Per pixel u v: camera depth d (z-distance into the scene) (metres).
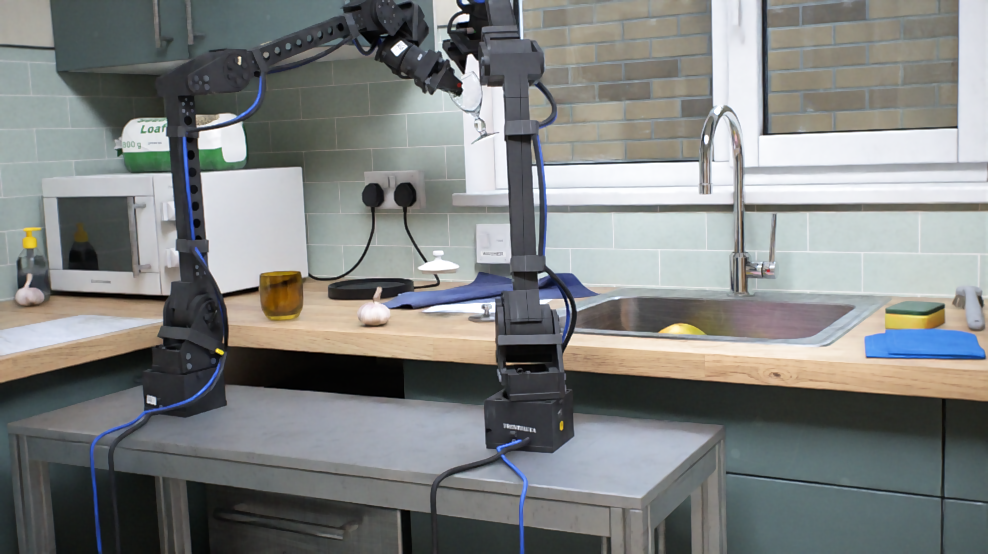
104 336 1.981
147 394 1.800
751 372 1.581
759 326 2.079
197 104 2.853
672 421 1.617
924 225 2.032
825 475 1.588
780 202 2.136
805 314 2.036
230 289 2.421
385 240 2.620
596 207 2.346
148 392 1.798
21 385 1.882
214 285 1.756
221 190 2.389
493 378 1.839
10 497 1.869
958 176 2.111
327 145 2.668
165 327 1.811
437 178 2.529
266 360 2.336
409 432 1.614
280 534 2.100
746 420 1.635
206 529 2.208
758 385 1.620
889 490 1.548
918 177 2.146
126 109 2.806
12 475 1.775
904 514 1.541
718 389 1.651
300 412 1.762
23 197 2.553
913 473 1.528
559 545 1.817
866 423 1.551
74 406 1.868
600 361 1.695
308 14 2.238
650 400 1.706
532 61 1.541
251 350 2.295
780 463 1.619
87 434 1.686
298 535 2.078
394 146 2.575
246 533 2.142
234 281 2.431
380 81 2.572
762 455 1.630
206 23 2.371
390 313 2.109
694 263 2.256
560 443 1.505
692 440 1.513
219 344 1.803
